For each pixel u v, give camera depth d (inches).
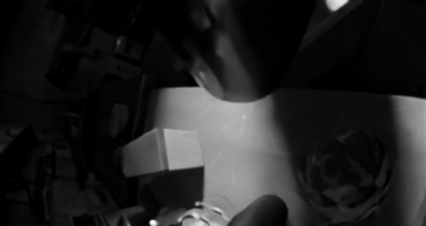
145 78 17.08
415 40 14.92
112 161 20.27
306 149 7.15
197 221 7.03
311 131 7.15
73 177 28.85
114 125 17.00
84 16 66.27
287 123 8.03
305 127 7.39
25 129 26.25
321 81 29.14
